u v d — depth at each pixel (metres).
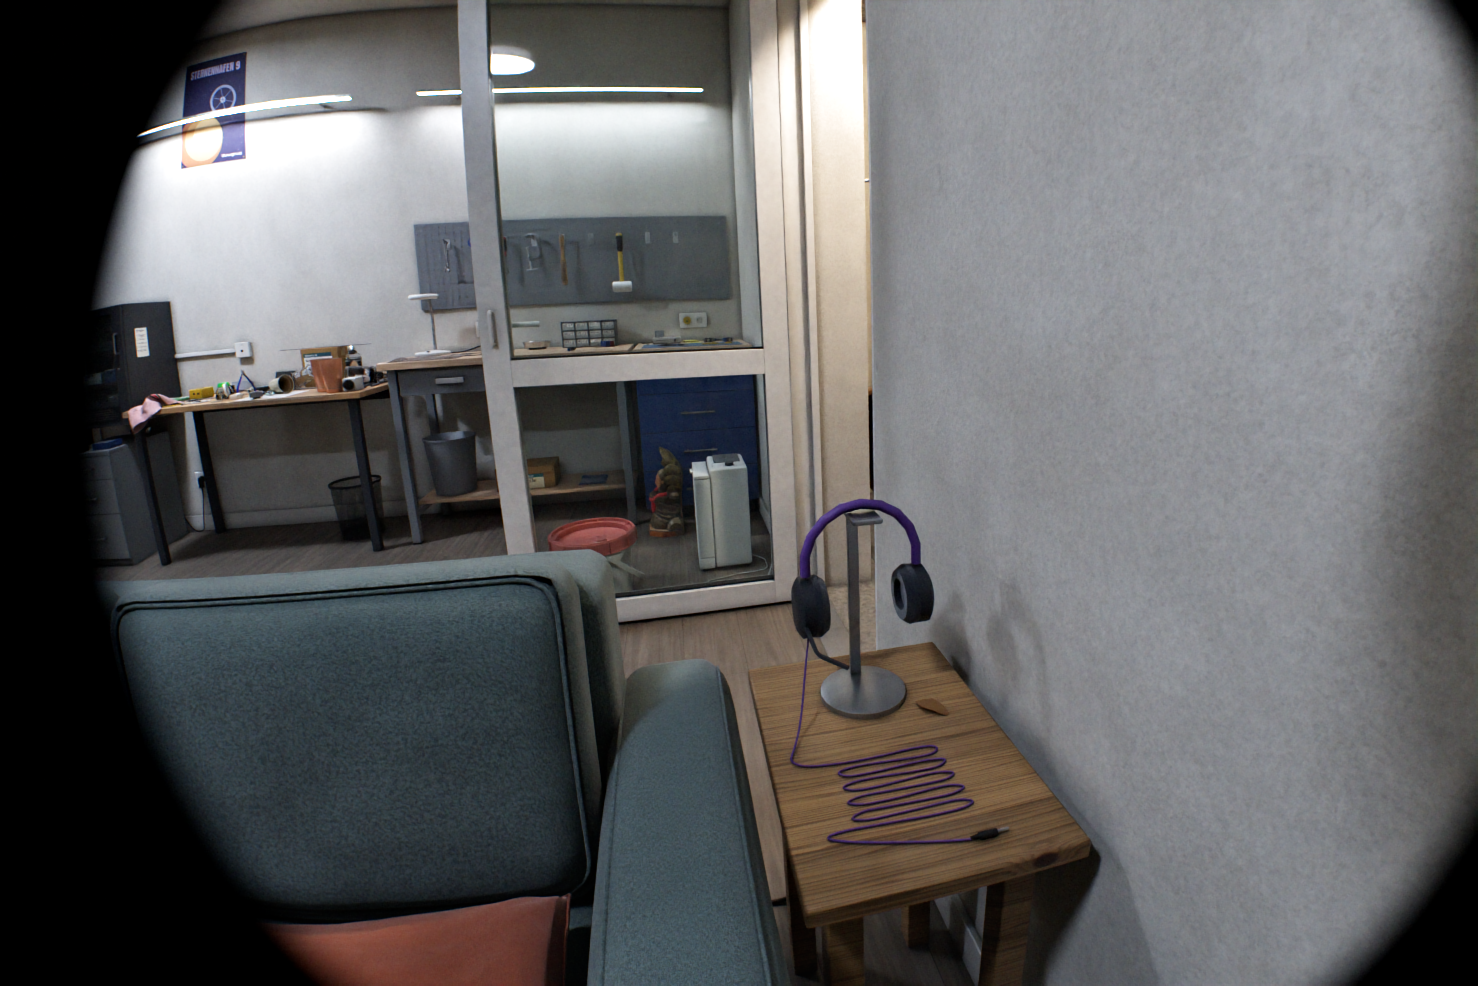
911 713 0.865
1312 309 0.398
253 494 3.340
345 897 0.603
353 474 3.464
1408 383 0.338
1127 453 0.595
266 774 0.577
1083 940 0.694
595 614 0.765
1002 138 0.768
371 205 3.239
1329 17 0.352
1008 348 0.797
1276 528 0.438
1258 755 0.457
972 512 0.931
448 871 0.629
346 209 3.210
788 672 0.972
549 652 0.675
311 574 0.666
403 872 0.617
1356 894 0.363
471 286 3.429
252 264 3.133
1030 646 0.795
